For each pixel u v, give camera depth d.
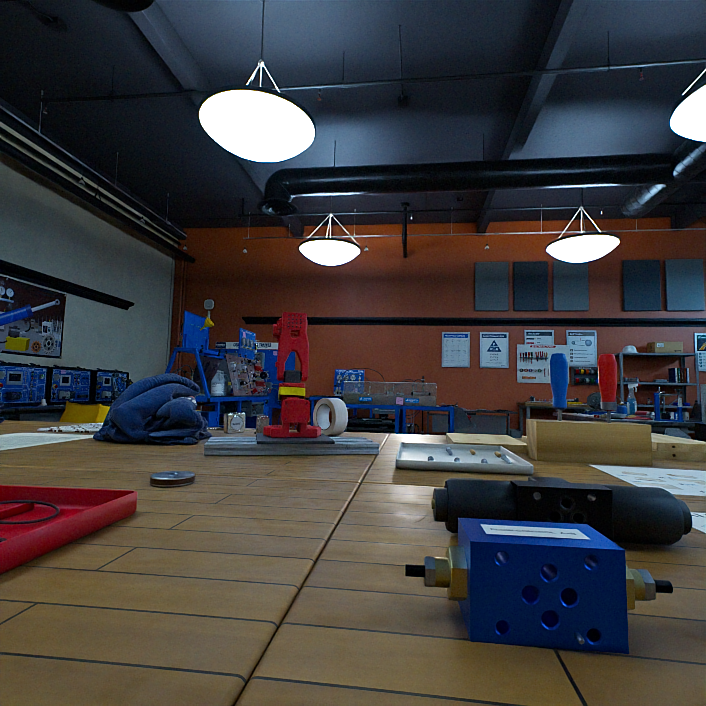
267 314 8.860
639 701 0.172
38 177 5.829
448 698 0.170
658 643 0.213
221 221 8.801
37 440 0.914
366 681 0.178
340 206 7.937
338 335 8.650
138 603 0.238
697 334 7.863
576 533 0.229
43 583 0.260
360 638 0.209
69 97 4.647
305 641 0.205
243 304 8.939
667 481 0.629
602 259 8.177
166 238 8.793
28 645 0.199
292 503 0.452
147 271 8.184
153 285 8.376
